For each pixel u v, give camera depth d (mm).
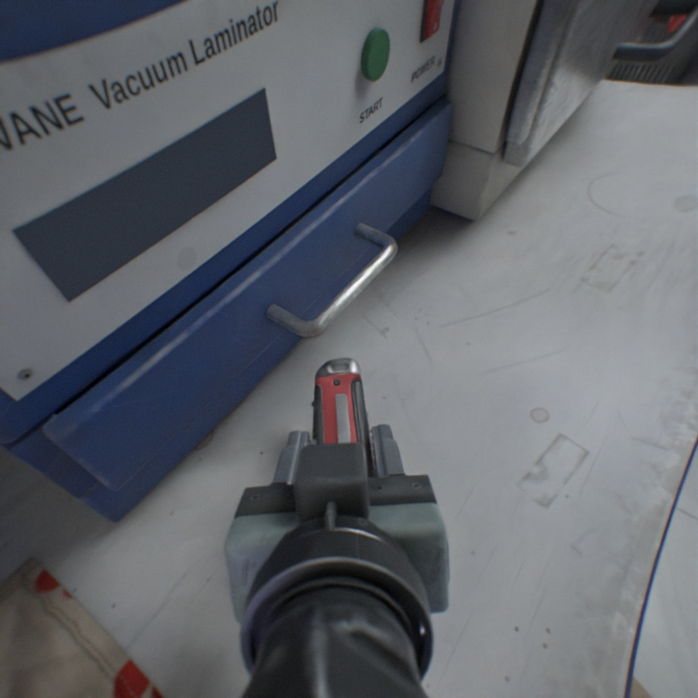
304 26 214
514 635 241
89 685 237
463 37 334
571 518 273
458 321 364
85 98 156
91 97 157
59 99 150
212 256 232
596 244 409
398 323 365
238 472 296
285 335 326
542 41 310
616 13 376
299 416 318
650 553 262
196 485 292
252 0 189
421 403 321
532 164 484
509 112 356
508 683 230
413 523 160
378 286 391
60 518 284
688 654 931
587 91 429
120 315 203
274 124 225
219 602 253
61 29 147
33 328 175
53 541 277
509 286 384
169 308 225
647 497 279
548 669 233
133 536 276
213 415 299
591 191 453
